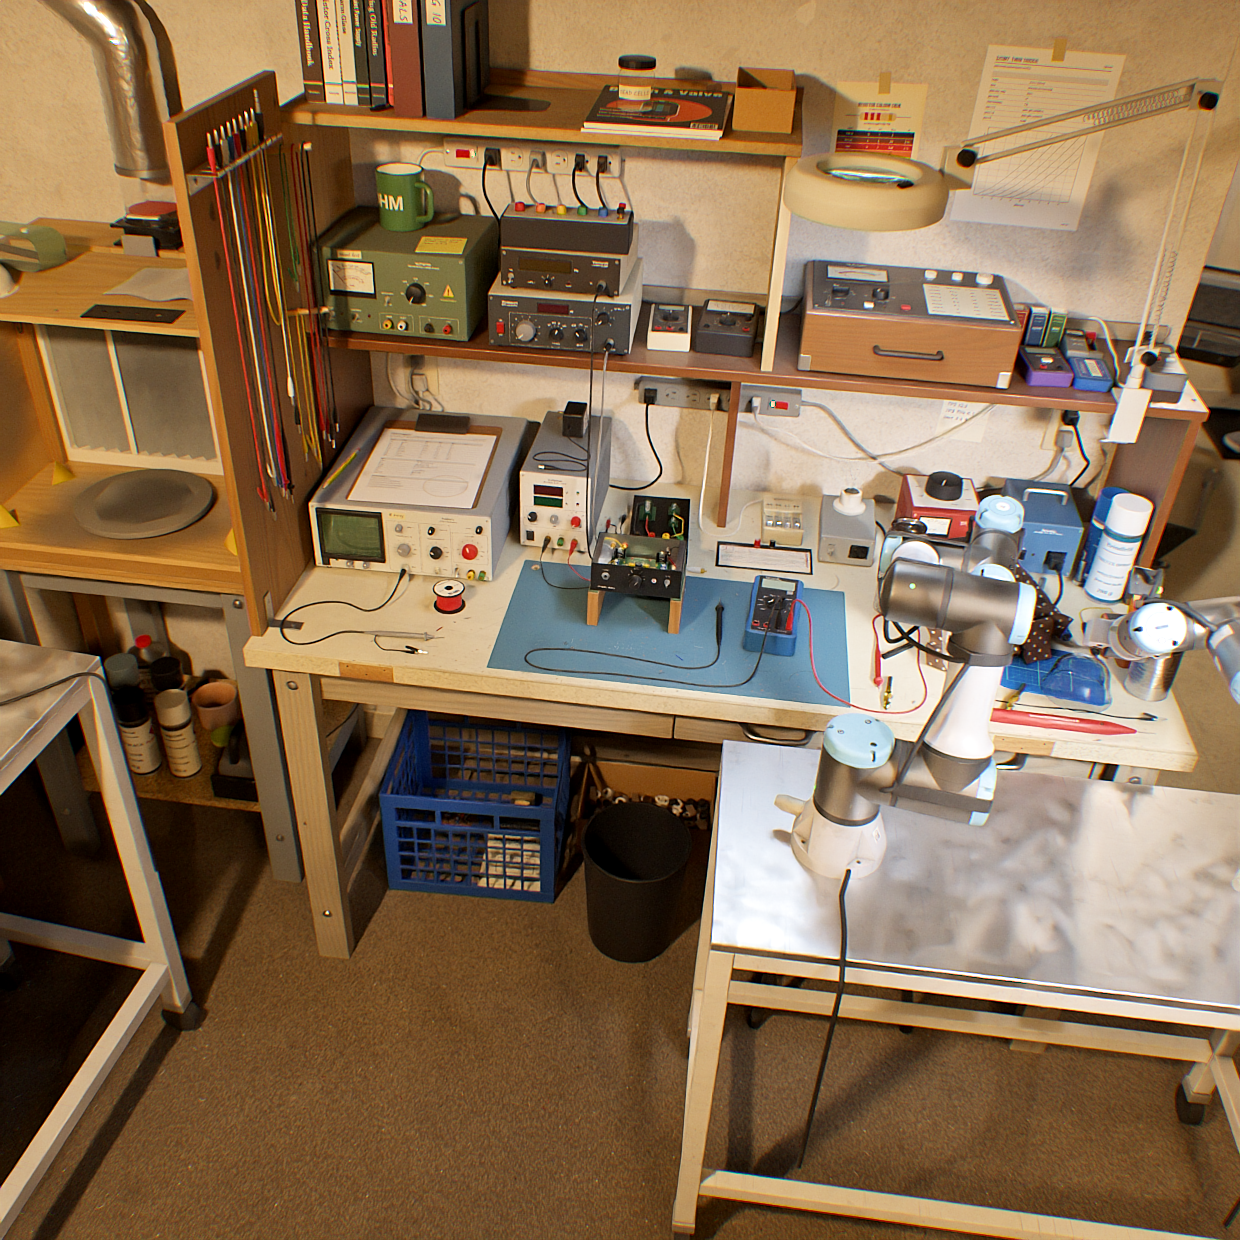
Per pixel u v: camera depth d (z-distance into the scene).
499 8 1.967
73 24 1.948
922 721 1.819
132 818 1.923
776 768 1.764
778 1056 2.244
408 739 2.642
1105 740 1.795
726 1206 2.003
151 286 1.985
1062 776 1.769
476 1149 2.073
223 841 2.652
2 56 2.125
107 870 2.572
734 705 1.843
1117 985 1.459
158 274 2.021
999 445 2.287
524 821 2.717
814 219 1.479
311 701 2.003
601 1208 1.994
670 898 2.317
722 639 1.975
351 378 2.247
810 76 1.961
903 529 1.958
